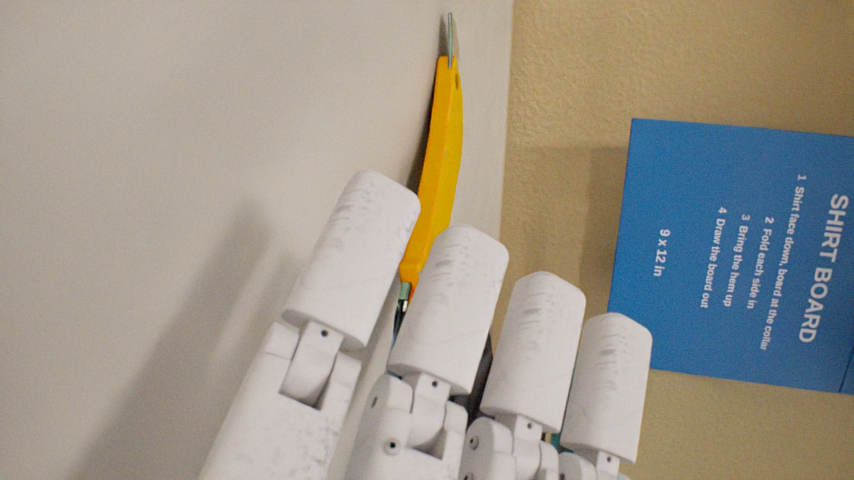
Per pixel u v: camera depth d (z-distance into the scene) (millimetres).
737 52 398
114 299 79
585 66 442
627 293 428
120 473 82
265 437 58
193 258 97
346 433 179
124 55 75
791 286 382
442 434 73
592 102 448
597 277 487
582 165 465
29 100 61
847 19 361
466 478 77
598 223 474
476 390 359
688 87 418
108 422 79
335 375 69
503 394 83
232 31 99
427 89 224
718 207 387
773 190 370
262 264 120
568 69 447
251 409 59
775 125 402
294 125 126
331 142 146
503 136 433
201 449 104
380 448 66
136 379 85
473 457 79
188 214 94
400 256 81
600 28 429
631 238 415
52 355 69
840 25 364
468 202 329
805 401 448
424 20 209
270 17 110
